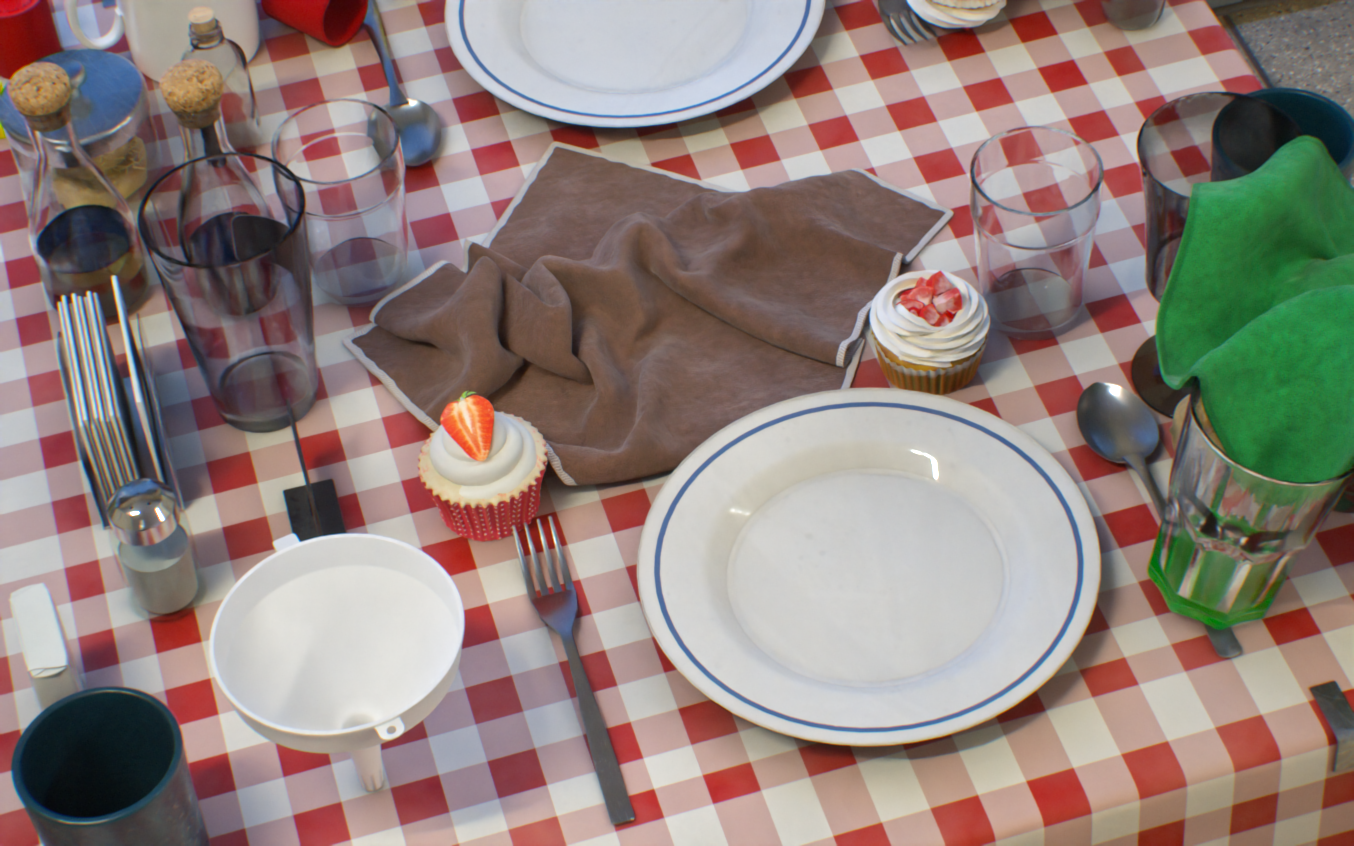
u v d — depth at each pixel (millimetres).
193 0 1775
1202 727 1445
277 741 1340
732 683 1456
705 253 1673
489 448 1518
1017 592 1495
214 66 1583
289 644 1408
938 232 1696
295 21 1830
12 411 1641
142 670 1509
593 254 1686
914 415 1572
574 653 1488
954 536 1529
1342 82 2888
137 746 1394
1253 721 1446
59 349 1563
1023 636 1467
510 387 1629
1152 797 1426
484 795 1442
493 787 1445
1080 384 1608
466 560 1547
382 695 1417
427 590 1402
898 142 1752
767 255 1681
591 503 1569
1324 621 1486
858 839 1412
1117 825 1433
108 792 1416
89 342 1566
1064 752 1440
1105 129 1749
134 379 1534
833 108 1776
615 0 1846
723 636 1479
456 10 1828
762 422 1574
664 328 1653
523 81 1781
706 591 1501
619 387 1608
